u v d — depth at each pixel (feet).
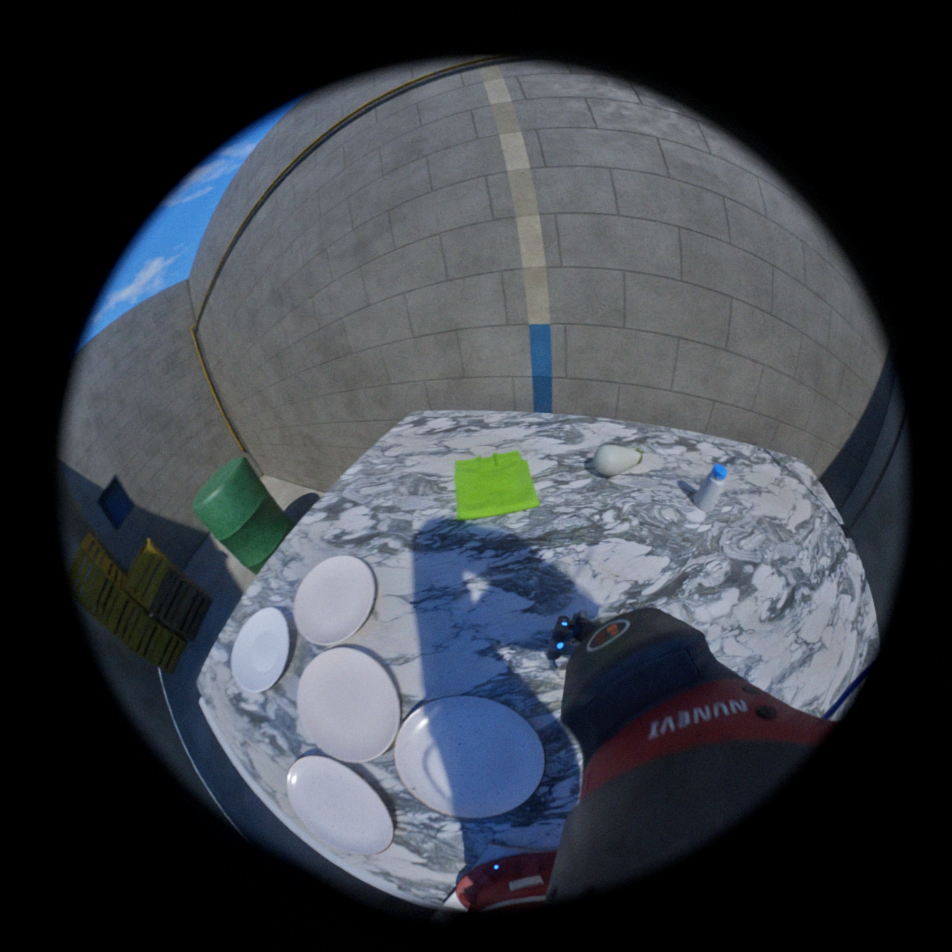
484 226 1.652
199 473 5.749
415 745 0.632
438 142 0.779
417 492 2.005
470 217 1.594
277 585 1.366
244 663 0.797
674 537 1.299
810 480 1.167
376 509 1.908
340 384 3.811
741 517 1.236
